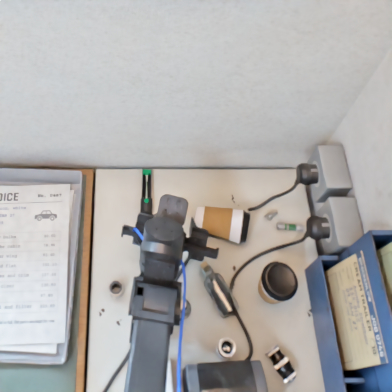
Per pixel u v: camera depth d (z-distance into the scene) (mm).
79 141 1126
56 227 1134
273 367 984
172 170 1220
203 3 757
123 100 984
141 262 855
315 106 997
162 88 948
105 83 935
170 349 1015
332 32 811
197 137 1107
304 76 913
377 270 797
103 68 896
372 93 911
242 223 1085
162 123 1057
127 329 1036
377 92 892
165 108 1007
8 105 1001
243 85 938
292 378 966
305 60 873
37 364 1004
